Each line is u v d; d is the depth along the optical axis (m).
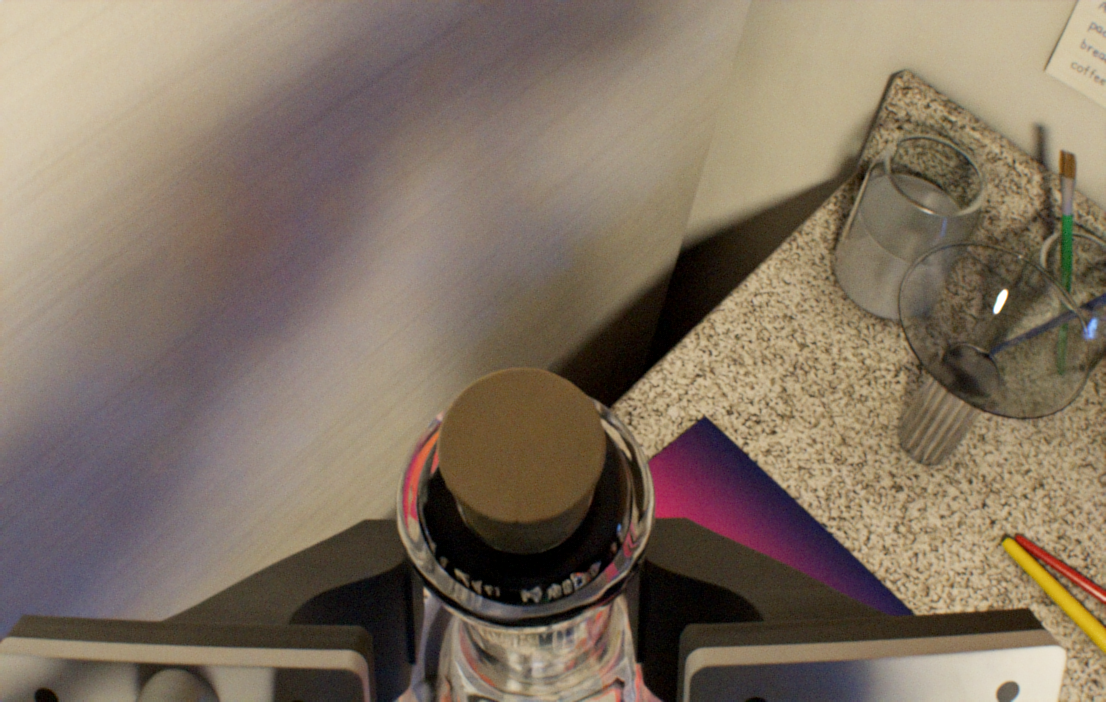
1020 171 0.795
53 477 0.526
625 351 1.111
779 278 0.844
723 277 1.121
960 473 0.776
